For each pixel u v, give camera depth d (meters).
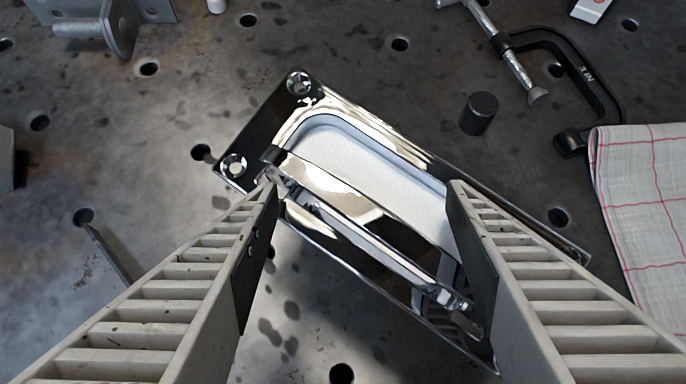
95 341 0.093
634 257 0.324
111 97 0.378
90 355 0.085
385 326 0.306
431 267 0.147
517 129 0.370
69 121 0.369
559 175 0.353
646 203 0.341
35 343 0.299
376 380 0.292
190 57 0.396
